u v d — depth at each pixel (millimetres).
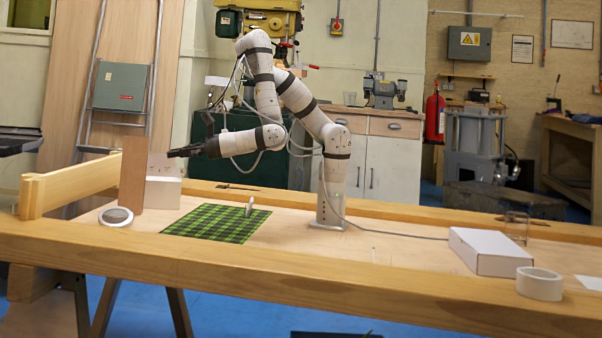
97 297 3241
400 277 1682
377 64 5503
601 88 6728
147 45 3852
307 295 1631
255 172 3825
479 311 1543
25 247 1807
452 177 6224
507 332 1525
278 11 3982
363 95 5496
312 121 2333
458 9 7904
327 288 1622
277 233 2153
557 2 7731
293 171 4100
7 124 4015
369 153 5004
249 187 2746
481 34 7711
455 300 1556
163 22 3859
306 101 2280
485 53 7683
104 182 2481
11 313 1930
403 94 5240
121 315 3041
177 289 2632
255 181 3820
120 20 3902
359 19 5563
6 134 3194
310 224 2267
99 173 2435
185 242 1856
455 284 1658
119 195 2262
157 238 1875
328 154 2277
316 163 5060
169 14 3861
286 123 3824
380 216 2471
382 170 4977
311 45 5606
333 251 1989
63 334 1885
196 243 1854
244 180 3831
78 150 3733
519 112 7680
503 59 7766
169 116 3763
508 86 7727
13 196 3964
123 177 2269
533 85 7684
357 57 5535
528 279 1601
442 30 7910
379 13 5517
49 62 4010
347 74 5534
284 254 1810
